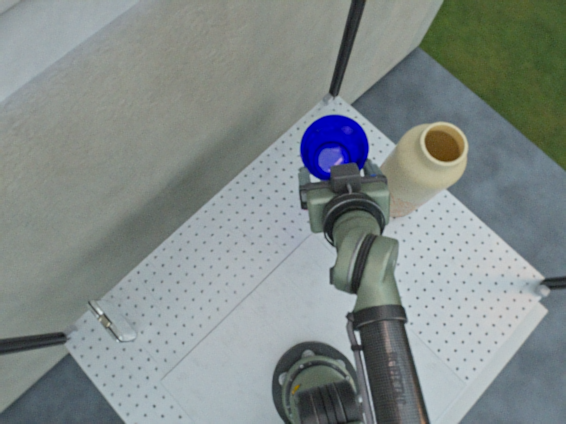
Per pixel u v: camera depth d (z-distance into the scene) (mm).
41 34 476
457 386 711
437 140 669
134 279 777
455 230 803
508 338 749
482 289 771
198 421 697
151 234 1134
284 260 773
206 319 757
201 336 749
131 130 685
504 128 1663
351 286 318
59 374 1405
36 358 1208
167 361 737
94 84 541
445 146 665
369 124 866
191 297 768
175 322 756
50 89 492
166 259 788
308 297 754
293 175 835
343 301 752
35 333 1053
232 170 1227
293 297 754
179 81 679
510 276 778
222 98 836
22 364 1156
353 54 1225
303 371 610
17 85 457
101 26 479
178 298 779
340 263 314
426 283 775
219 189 1274
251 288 773
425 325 753
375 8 1069
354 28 651
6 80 459
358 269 309
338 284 323
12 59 467
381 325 285
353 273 312
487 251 791
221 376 717
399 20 1298
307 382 576
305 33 884
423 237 799
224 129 960
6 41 474
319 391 498
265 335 736
